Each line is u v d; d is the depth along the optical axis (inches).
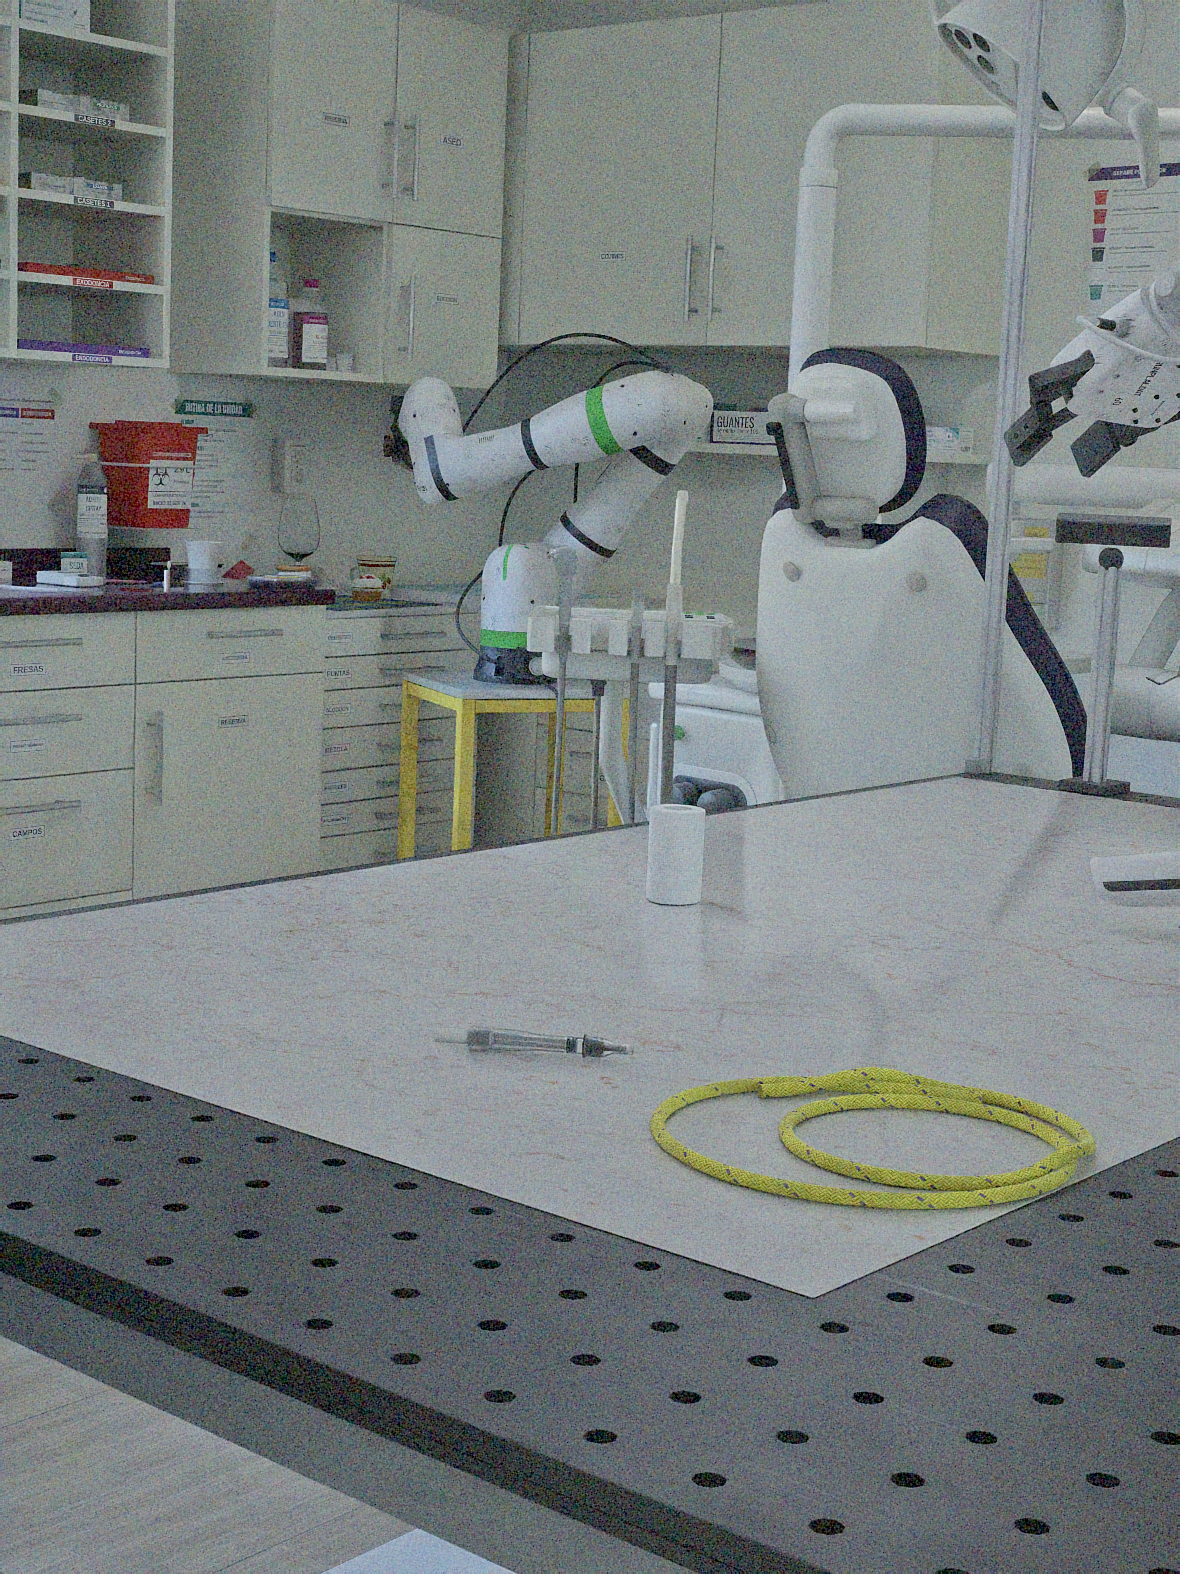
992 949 67.96
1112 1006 61.41
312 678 173.46
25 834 155.06
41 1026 54.71
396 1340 36.69
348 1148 46.47
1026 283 103.94
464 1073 52.21
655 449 169.08
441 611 185.09
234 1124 47.75
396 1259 40.31
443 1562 78.54
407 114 184.17
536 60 192.34
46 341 161.72
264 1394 37.30
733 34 179.38
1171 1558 30.46
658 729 143.26
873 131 139.57
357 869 76.44
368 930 66.90
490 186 192.45
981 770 106.42
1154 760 175.41
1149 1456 33.58
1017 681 109.62
